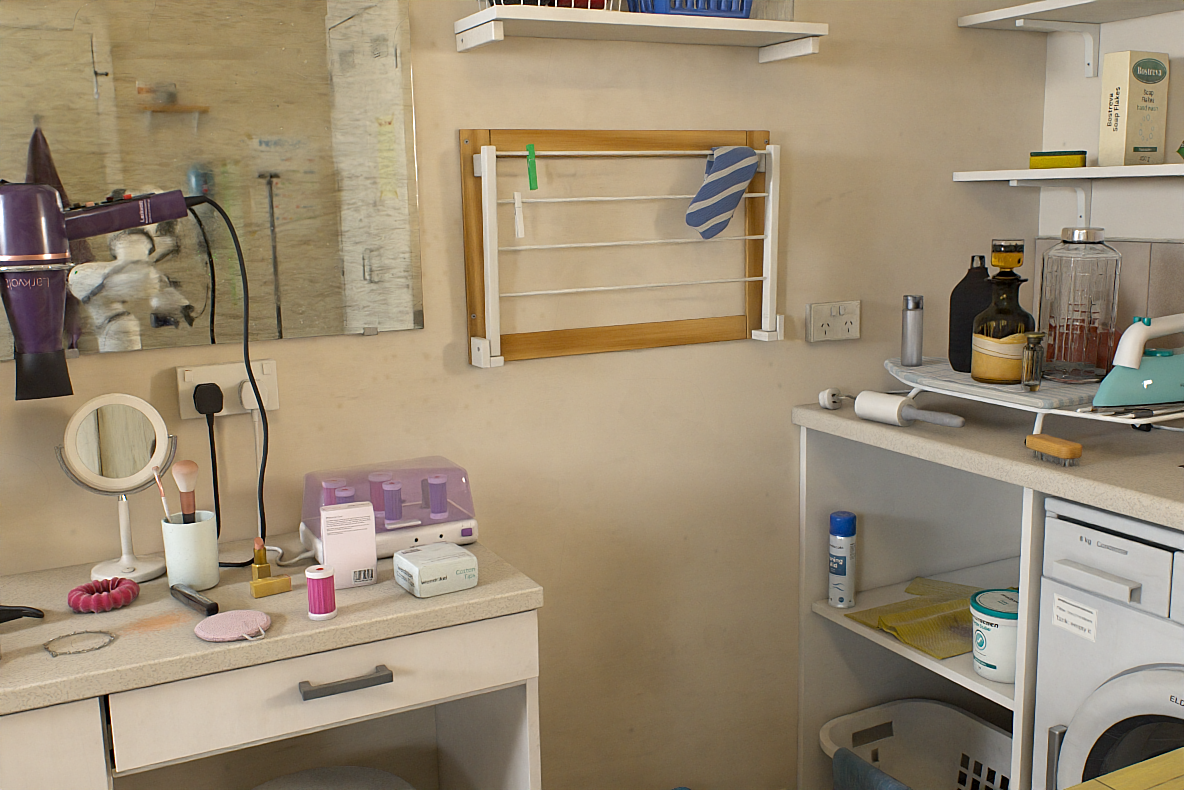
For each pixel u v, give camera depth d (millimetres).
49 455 1629
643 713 2163
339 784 1719
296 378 1773
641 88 1970
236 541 1757
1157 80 2053
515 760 1633
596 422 2026
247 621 1393
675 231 2042
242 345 1728
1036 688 1778
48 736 1275
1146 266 2214
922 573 2413
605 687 2116
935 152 2288
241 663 1352
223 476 1744
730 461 2170
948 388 1958
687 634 2183
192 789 1792
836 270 2218
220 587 1549
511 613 1508
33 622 1434
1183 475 1626
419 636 1462
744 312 2135
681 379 2093
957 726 2345
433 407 1882
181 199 1501
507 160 1878
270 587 1509
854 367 2274
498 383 1929
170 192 1498
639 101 1972
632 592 2112
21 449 1611
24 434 1610
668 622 2159
